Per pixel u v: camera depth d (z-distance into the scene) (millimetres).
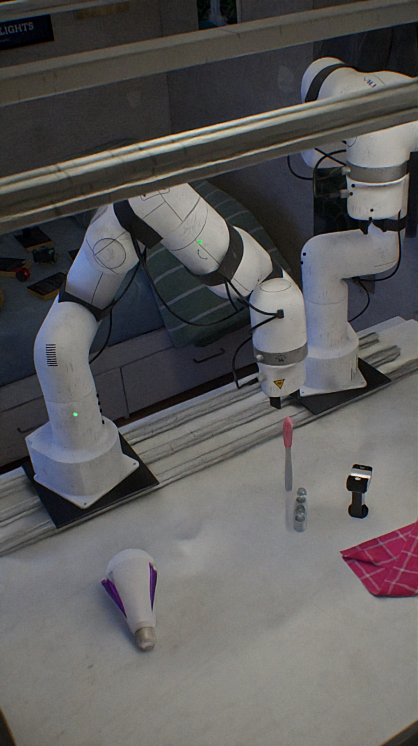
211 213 953
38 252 2799
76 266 1135
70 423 1129
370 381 1390
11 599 1062
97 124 3375
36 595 1064
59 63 487
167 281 2591
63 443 1157
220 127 392
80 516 1154
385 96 421
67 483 1173
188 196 934
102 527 1167
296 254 3029
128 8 3189
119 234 951
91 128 3369
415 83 443
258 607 1018
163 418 1358
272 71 2736
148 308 2726
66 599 1055
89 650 981
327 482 1212
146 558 1022
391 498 1171
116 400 2822
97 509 1165
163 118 3532
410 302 2523
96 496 1181
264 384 1061
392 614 991
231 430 1344
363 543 1096
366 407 1369
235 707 898
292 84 2661
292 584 1046
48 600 1055
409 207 2205
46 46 3103
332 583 1042
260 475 1239
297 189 2863
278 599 1027
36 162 3307
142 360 2801
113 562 1018
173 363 2887
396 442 1281
